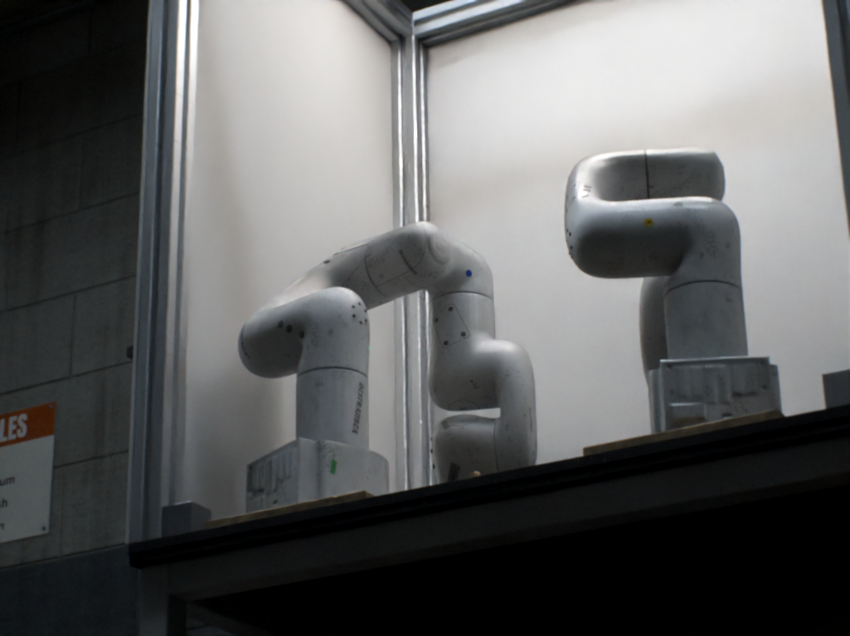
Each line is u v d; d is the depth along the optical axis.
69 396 4.307
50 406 4.311
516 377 2.356
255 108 2.577
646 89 2.771
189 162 2.330
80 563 4.128
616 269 2.035
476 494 1.943
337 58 2.814
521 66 2.893
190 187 2.320
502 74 2.905
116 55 4.605
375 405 2.693
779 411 1.831
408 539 1.975
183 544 2.111
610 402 2.625
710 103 2.711
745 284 2.588
